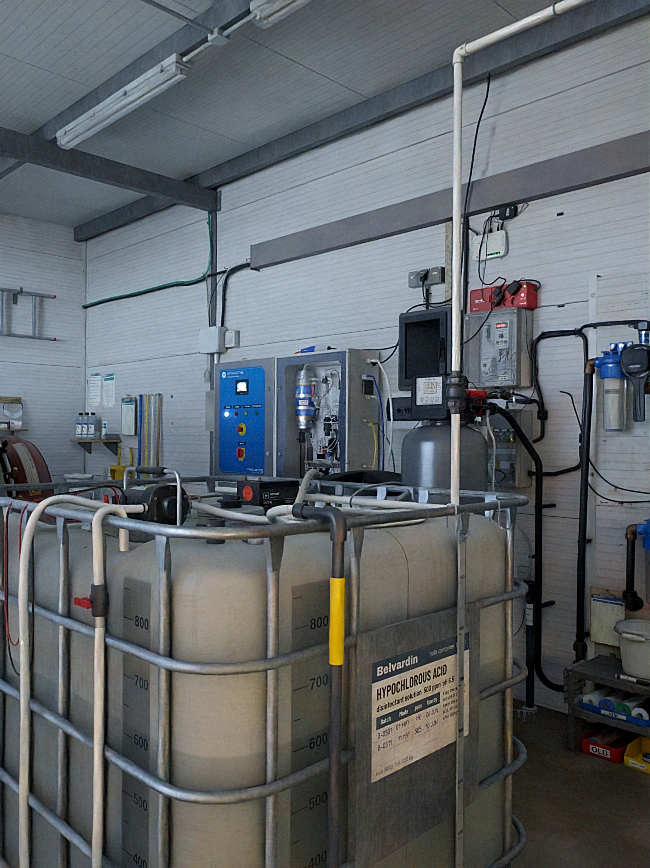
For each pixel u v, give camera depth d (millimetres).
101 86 3931
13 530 1673
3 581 1630
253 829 1137
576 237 3333
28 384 6386
